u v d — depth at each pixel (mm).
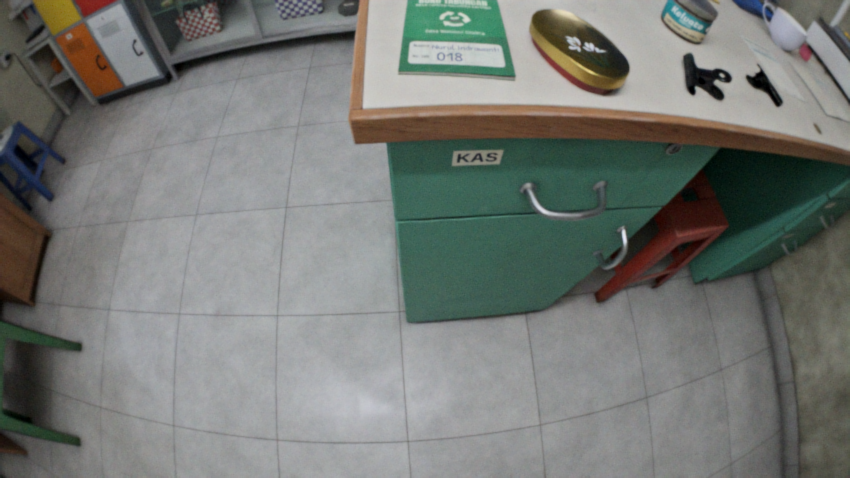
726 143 320
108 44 1257
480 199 430
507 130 303
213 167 1354
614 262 564
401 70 300
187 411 922
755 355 998
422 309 889
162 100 1569
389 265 1179
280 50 1708
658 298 1127
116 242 1186
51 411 812
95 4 1023
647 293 1137
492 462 901
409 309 879
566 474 873
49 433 649
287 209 1267
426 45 317
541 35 302
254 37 1523
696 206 780
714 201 790
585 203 457
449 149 342
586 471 872
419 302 826
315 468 880
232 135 1432
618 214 495
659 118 293
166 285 1117
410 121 286
